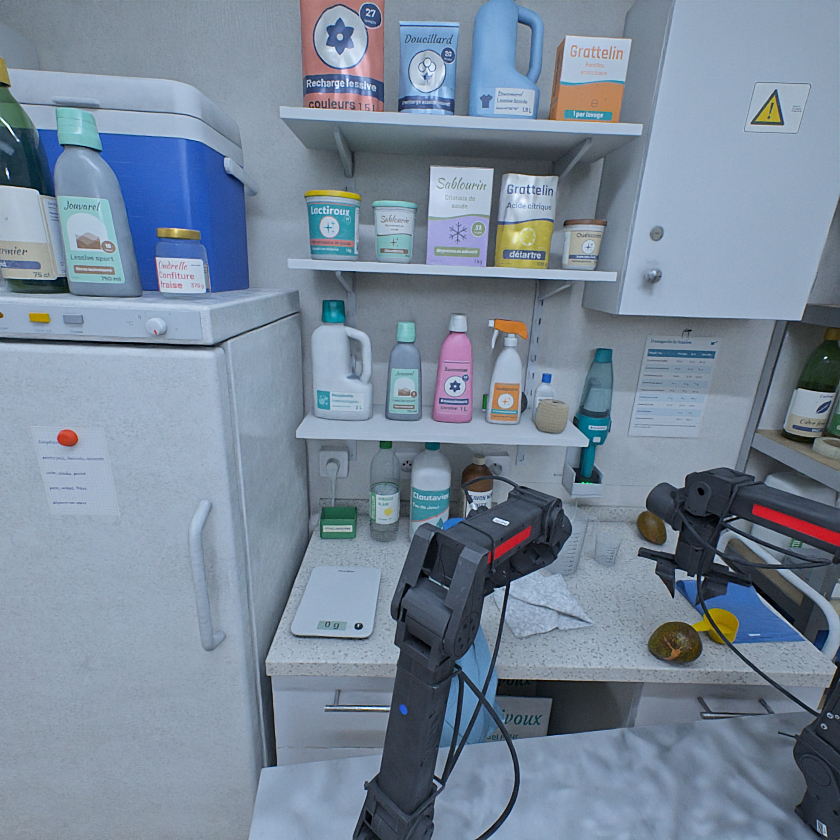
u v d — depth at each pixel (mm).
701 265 981
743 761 733
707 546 698
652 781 697
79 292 680
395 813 512
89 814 937
